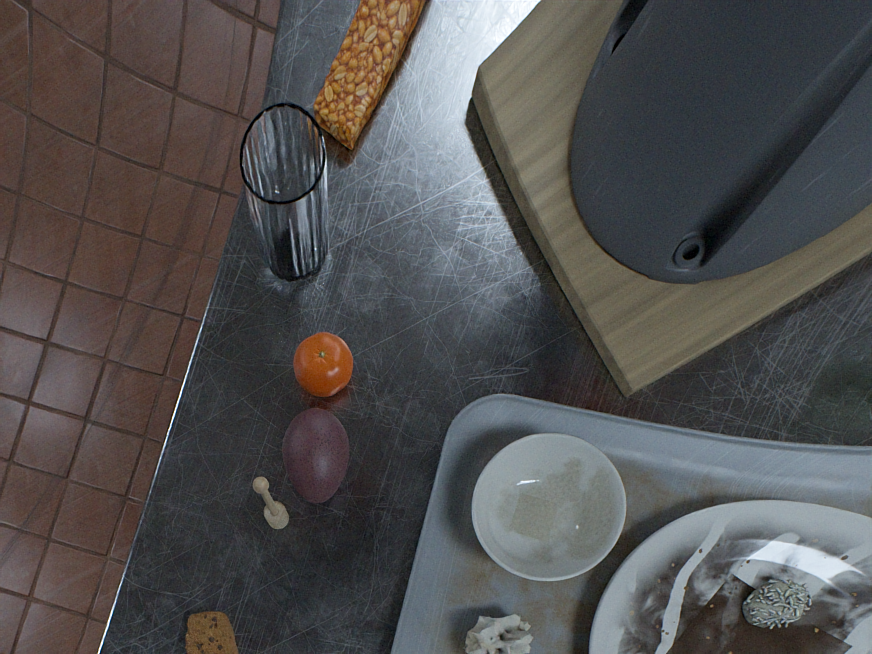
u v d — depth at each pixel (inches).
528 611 20.32
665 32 17.36
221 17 58.16
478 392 20.70
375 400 20.98
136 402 58.35
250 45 57.96
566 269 19.87
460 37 20.97
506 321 20.67
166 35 58.57
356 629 20.89
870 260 19.90
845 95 16.38
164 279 58.30
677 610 19.64
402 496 20.84
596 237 19.63
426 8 21.07
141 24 58.75
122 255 58.71
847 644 19.26
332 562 21.00
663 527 19.26
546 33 20.08
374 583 20.87
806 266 19.35
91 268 58.93
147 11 58.71
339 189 21.21
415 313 20.92
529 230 20.66
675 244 18.65
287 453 19.34
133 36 58.80
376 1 20.63
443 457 19.98
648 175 17.99
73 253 59.15
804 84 16.20
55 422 58.94
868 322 19.85
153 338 58.29
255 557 21.22
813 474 19.49
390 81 21.13
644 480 20.09
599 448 20.13
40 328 59.21
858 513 19.60
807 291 19.86
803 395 19.90
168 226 58.41
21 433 59.22
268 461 21.24
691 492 19.97
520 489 20.05
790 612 18.91
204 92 58.25
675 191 17.85
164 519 21.51
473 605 20.47
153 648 21.46
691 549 19.34
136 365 58.38
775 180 17.48
